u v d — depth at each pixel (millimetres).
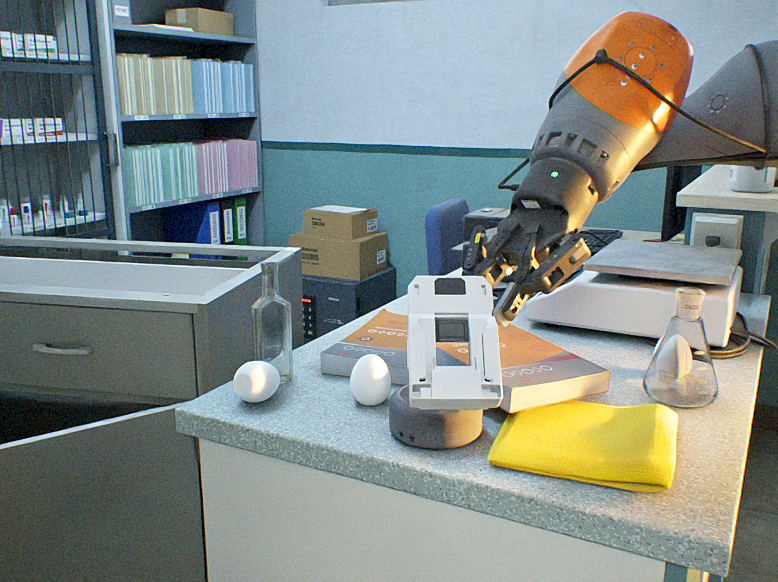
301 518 823
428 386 665
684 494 684
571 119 753
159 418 1445
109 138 2913
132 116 2989
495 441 772
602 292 1114
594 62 763
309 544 826
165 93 3154
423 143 3358
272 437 810
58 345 1519
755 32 2669
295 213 3765
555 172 740
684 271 1070
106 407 2085
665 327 1082
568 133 748
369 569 794
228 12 3627
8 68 2524
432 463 741
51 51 2740
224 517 879
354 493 780
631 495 682
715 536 618
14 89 2884
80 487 1383
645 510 657
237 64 3526
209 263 2016
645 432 764
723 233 1363
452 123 3274
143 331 1469
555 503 670
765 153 797
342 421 837
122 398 1546
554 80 3030
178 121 3669
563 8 2953
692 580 718
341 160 3574
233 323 1555
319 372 986
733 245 1361
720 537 617
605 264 1114
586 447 753
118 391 1516
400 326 1094
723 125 824
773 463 2674
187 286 1964
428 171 3377
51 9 2905
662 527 631
